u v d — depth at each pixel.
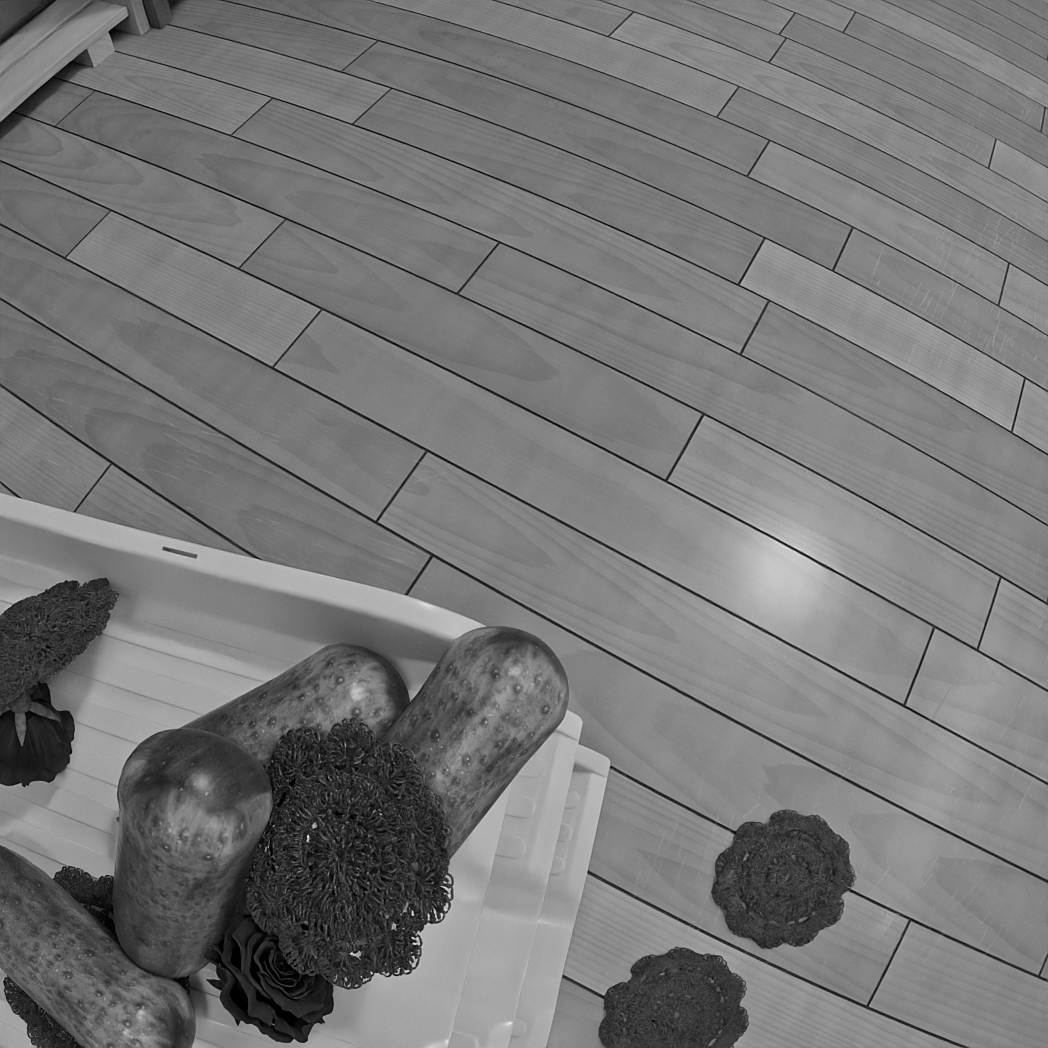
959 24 1.054
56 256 0.830
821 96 0.946
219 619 0.427
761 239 0.837
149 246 0.831
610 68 0.952
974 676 0.649
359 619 0.389
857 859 0.590
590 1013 0.546
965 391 0.766
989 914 0.565
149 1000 0.303
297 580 0.387
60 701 0.405
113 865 0.371
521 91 0.930
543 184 0.863
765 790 0.615
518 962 0.459
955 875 0.581
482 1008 0.440
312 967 0.313
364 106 0.919
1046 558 0.693
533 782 0.491
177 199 0.859
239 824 0.279
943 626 0.668
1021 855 0.584
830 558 0.693
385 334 0.781
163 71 0.963
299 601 0.389
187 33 0.999
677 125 0.909
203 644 0.421
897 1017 0.535
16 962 0.302
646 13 1.009
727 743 0.630
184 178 0.873
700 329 0.787
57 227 0.849
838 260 0.830
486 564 0.689
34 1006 0.336
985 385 0.770
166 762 0.277
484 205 0.850
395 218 0.842
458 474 0.722
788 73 0.963
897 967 0.552
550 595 0.679
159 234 0.838
